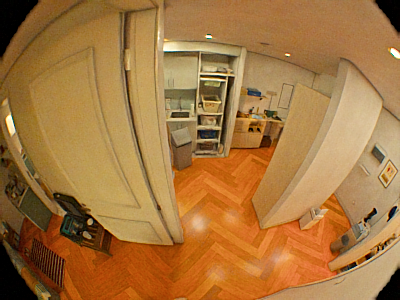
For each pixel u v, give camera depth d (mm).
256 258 1550
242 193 2542
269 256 1554
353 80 579
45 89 332
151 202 938
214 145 3564
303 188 1341
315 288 552
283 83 3034
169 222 1239
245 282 1258
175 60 2284
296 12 290
